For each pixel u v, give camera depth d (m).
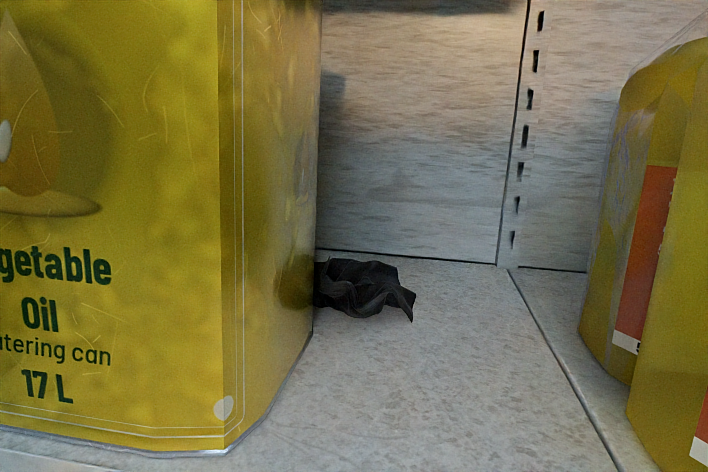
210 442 0.274
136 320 0.253
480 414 0.332
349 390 0.354
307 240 0.389
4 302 0.266
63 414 0.277
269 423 0.310
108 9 0.217
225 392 0.269
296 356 0.386
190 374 0.262
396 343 0.435
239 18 0.234
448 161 0.691
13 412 0.284
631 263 0.361
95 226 0.244
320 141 0.716
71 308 0.259
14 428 0.286
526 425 0.321
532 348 0.439
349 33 0.673
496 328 0.480
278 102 0.285
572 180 0.667
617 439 0.311
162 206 0.238
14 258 0.258
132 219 0.240
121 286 0.250
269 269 0.297
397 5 0.654
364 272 0.557
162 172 0.234
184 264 0.247
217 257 0.248
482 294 0.579
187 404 0.267
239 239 0.260
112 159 0.234
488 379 0.379
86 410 0.273
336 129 0.708
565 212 0.679
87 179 0.239
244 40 0.240
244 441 0.291
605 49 0.623
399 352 0.418
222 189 0.241
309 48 0.343
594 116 0.644
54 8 0.221
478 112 0.668
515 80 0.650
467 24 0.645
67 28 0.222
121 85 0.224
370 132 0.700
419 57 0.665
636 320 0.360
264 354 0.302
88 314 0.258
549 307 0.546
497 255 0.703
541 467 0.281
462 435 0.308
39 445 0.278
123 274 0.248
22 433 0.285
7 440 0.281
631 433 0.318
